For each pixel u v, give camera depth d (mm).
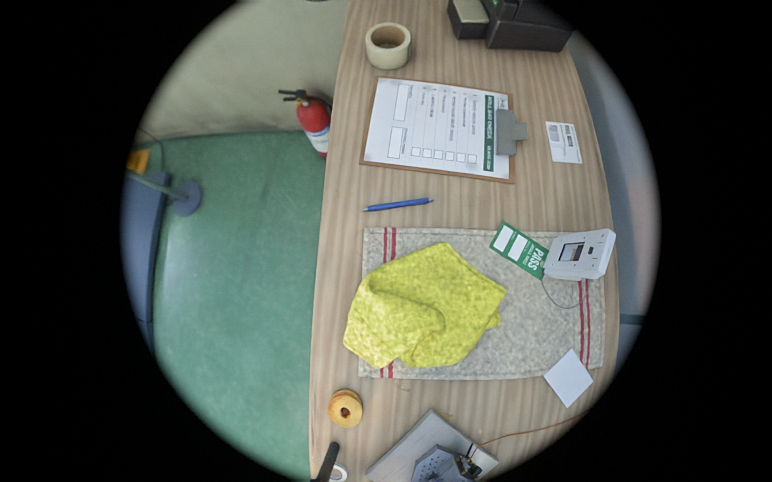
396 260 417
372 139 484
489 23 493
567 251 396
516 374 391
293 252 1347
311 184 1428
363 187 469
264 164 1460
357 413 372
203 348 1238
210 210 1405
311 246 1353
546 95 510
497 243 437
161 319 1269
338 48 907
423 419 374
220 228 1381
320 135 1206
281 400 1184
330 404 375
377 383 397
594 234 334
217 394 1184
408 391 393
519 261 430
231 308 1286
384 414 386
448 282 405
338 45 892
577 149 481
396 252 438
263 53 911
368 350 388
